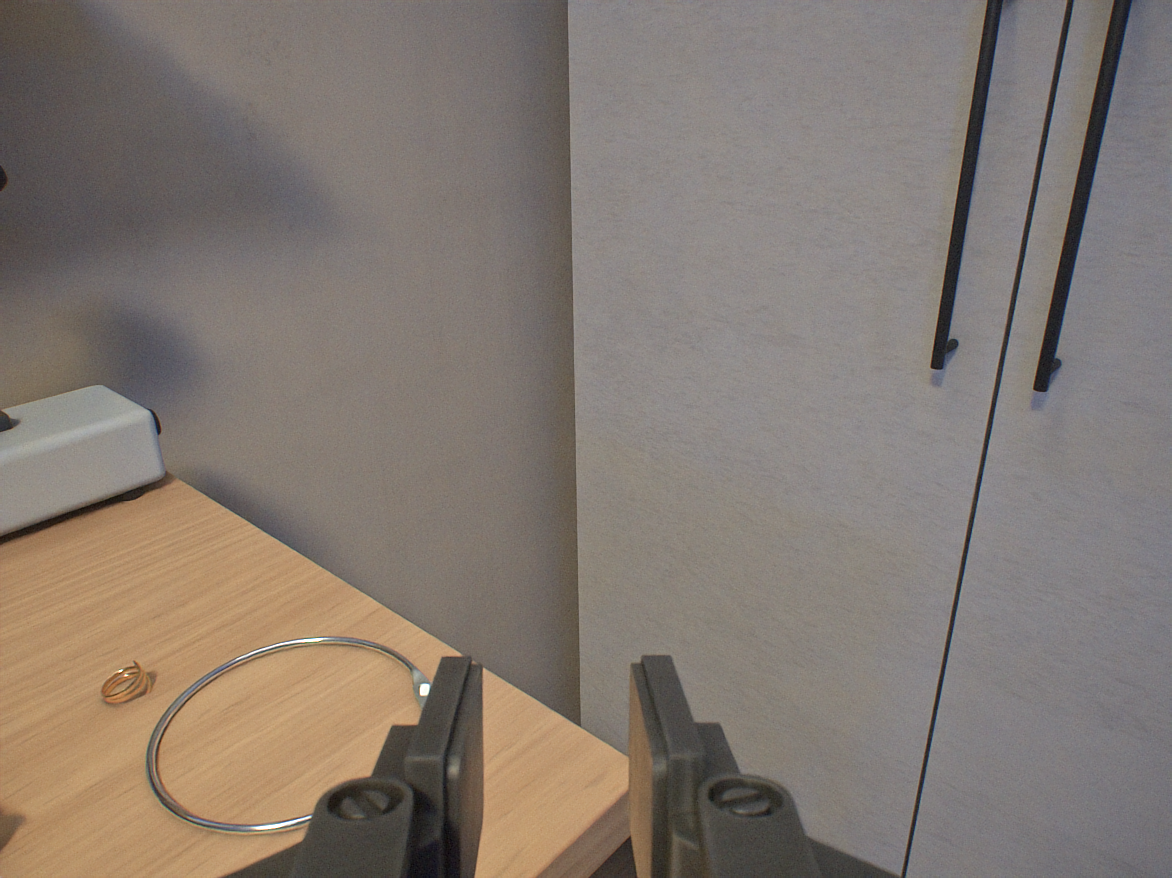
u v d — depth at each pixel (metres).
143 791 0.360
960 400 0.791
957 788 0.924
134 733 0.391
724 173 0.879
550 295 1.133
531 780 0.362
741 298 0.912
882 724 0.963
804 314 0.869
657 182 0.936
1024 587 0.806
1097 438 0.725
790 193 0.838
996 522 0.805
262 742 0.384
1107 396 0.710
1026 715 0.845
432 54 0.903
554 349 1.166
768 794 0.115
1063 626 0.793
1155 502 0.711
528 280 1.095
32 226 0.673
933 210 0.755
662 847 0.120
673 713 0.130
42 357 0.703
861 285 0.820
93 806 0.353
